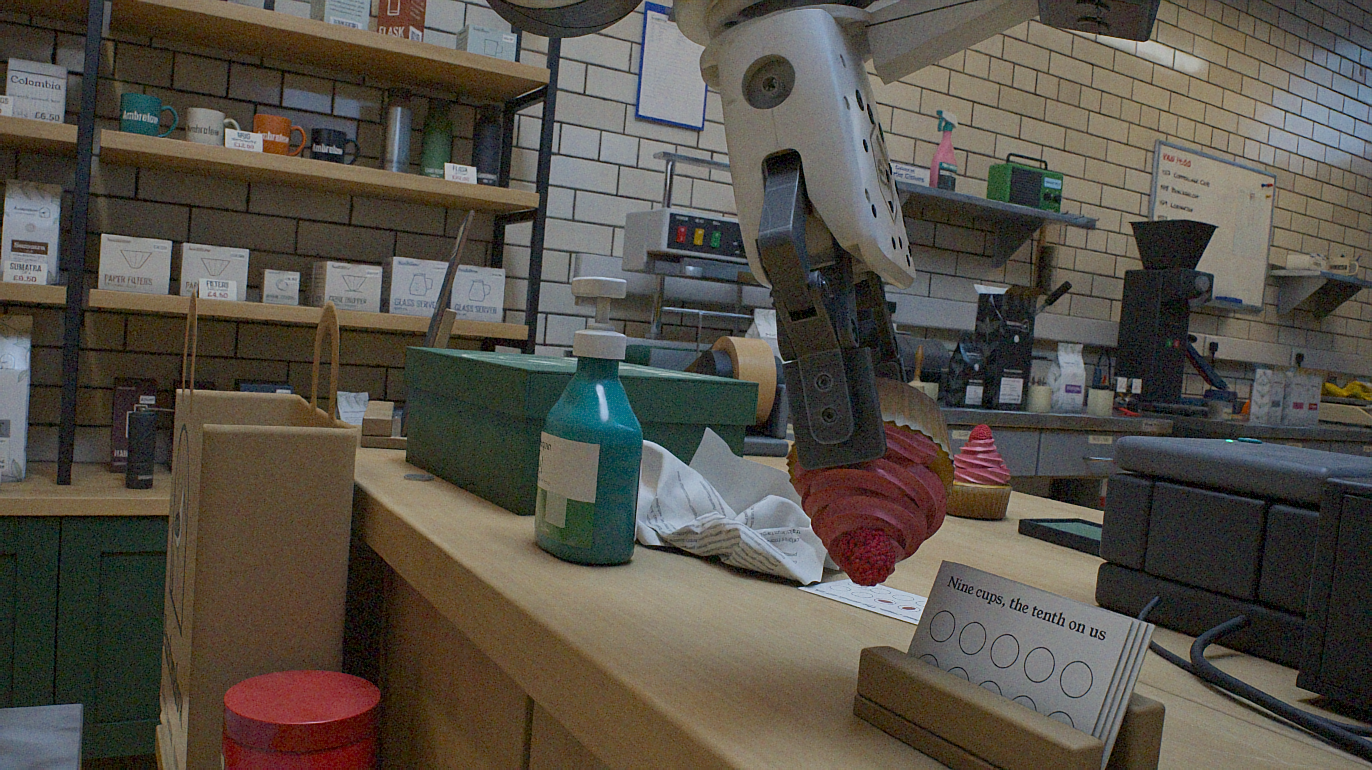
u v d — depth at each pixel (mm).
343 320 2300
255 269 2497
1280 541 506
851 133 368
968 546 758
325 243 2575
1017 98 3738
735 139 380
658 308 2826
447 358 838
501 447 752
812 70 371
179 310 2128
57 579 1972
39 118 2087
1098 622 336
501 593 523
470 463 800
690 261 2597
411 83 2616
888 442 377
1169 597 557
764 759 339
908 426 380
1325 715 429
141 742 2054
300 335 2564
